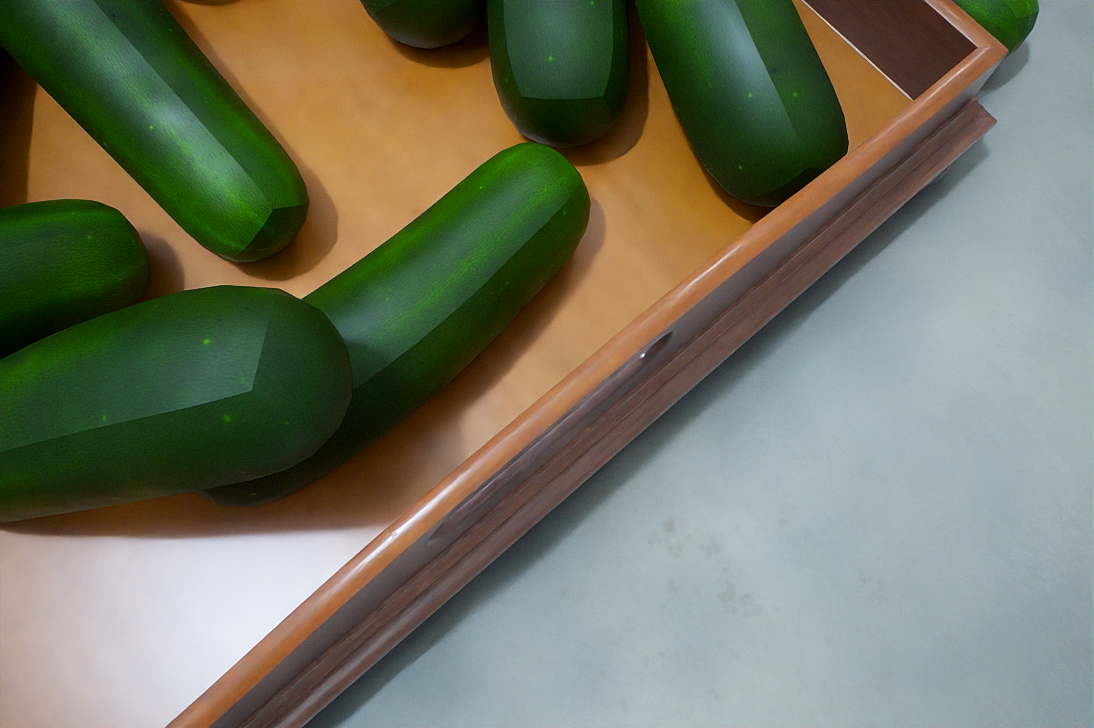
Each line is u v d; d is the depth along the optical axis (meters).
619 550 0.320
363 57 0.341
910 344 0.342
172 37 0.297
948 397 0.336
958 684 0.309
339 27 0.345
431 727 0.304
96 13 0.285
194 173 0.286
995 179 0.360
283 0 0.348
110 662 0.283
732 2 0.286
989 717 0.307
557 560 0.319
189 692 0.281
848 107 0.338
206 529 0.294
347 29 0.345
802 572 0.319
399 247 0.275
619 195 0.327
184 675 0.282
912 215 0.356
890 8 0.318
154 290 0.316
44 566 0.291
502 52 0.302
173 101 0.287
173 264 0.319
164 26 0.297
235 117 0.294
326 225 0.323
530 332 0.313
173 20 0.305
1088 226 0.355
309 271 0.318
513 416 0.305
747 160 0.294
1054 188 0.359
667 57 0.300
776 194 0.300
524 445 0.244
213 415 0.207
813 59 0.294
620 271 0.320
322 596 0.237
